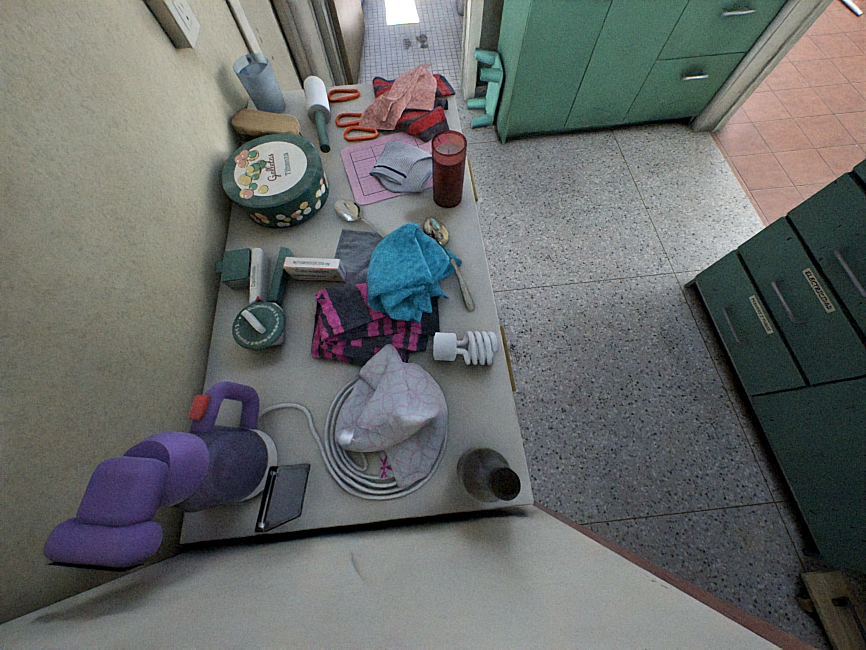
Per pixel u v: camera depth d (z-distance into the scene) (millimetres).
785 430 1127
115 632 227
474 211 644
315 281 593
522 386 1371
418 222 638
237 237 637
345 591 255
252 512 460
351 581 274
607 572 236
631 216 1675
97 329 375
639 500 1204
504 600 211
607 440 1283
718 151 1821
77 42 388
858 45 2123
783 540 1147
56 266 340
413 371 502
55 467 320
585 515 1192
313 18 1509
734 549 1141
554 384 1370
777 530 1158
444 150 568
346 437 475
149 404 433
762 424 1224
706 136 1865
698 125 1846
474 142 1899
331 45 1695
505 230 1665
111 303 395
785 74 2040
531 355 1419
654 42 1457
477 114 1985
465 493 461
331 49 1705
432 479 469
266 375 533
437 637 178
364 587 258
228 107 706
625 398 1341
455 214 642
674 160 1806
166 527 439
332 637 189
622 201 1712
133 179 445
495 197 1745
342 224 641
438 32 2303
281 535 497
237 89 753
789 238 1053
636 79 1603
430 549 340
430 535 398
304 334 558
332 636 191
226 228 651
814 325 1011
